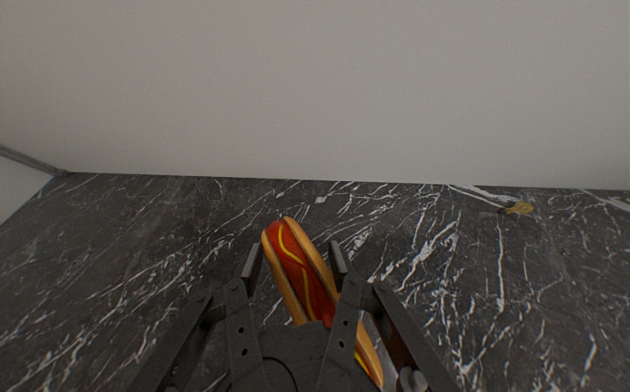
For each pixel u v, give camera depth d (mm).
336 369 59
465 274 334
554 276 332
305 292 118
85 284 326
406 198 432
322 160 384
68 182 463
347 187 452
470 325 290
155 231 385
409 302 308
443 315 298
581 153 328
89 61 215
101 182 463
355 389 59
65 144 371
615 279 328
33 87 251
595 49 183
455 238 374
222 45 194
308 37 184
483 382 252
